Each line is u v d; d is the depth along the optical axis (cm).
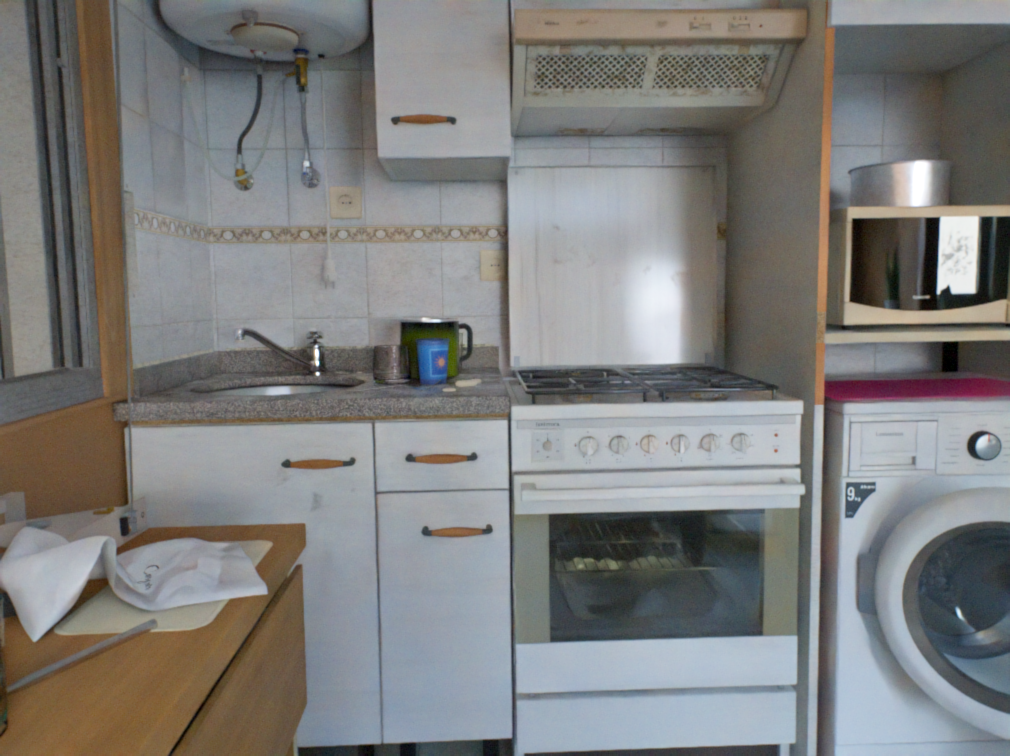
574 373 190.8
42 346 145.1
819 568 163.8
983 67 196.4
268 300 210.2
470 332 199.3
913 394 165.2
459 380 183.0
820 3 155.4
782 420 161.7
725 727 166.7
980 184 198.0
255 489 156.6
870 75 212.1
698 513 162.4
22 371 145.4
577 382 187.0
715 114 186.3
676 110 181.6
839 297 169.8
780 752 172.2
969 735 164.6
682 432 161.3
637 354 210.8
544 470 163.6
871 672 162.3
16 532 94.3
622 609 176.2
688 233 209.9
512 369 215.1
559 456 160.5
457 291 212.3
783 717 167.1
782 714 167.0
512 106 175.5
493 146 174.9
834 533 161.6
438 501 158.6
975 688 147.3
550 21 158.6
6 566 77.9
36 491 124.8
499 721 163.7
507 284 212.8
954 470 158.5
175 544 92.3
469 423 157.4
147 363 166.5
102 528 96.8
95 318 144.2
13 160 141.8
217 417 151.9
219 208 207.3
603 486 160.4
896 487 158.7
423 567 159.8
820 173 156.2
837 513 160.1
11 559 78.5
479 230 211.1
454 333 189.2
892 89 212.8
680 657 164.7
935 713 163.8
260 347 211.0
